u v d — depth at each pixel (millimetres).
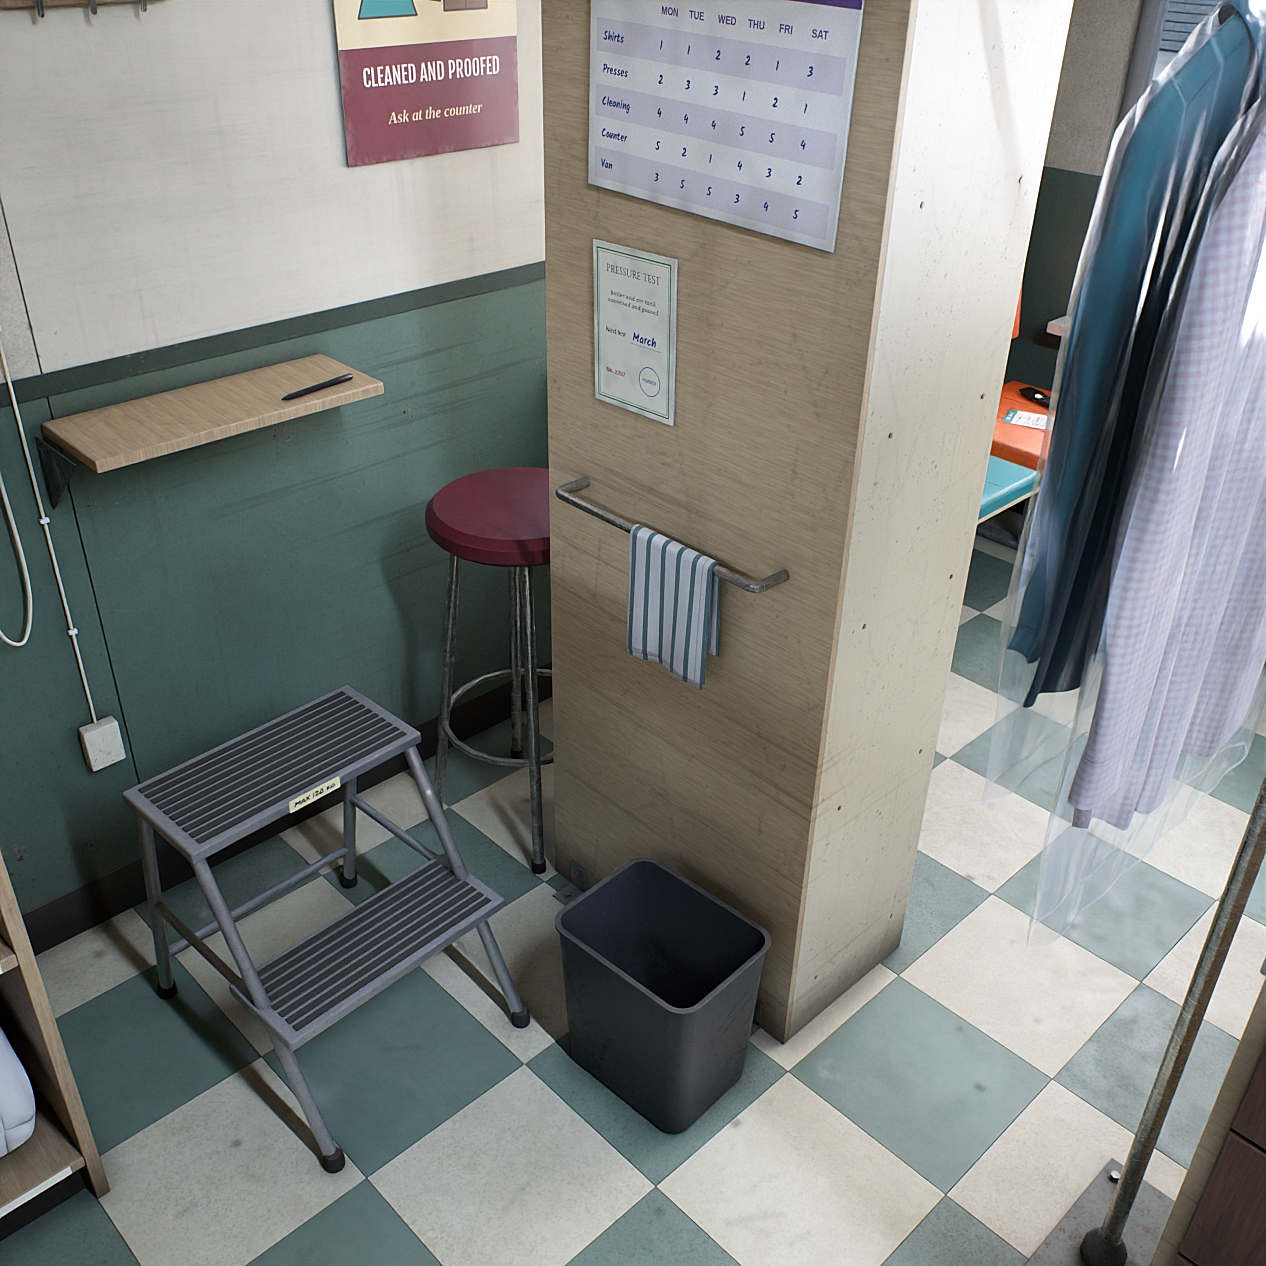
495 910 2014
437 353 2319
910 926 2325
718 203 1536
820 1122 1957
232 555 2181
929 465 1662
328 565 2336
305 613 2342
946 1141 1932
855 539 1604
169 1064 2027
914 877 2439
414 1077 2014
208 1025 2096
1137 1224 1811
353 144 2028
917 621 1817
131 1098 1970
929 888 2413
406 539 2444
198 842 1771
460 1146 1908
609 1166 1883
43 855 2152
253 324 2036
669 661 1814
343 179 2047
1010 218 1561
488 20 2112
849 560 1614
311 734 1998
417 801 2606
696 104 1506
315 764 1929
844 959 2123
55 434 1823
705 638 1743
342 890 2377
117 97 1755
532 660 2232
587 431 1884
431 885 2042
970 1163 1900
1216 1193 1195
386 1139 1916
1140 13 3112
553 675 2192
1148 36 3117
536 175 2317
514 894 2377
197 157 1866
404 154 2101
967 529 1814
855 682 1757
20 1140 1716
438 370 2336
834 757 1803
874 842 2019
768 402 1598
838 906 2019
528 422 2548
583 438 1897
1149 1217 1820
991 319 1626
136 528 2033
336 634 2414
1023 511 3570
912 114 1339
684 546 1729
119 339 1892
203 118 1850
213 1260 1745
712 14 1443
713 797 1980
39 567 1945
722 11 1431
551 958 2239
